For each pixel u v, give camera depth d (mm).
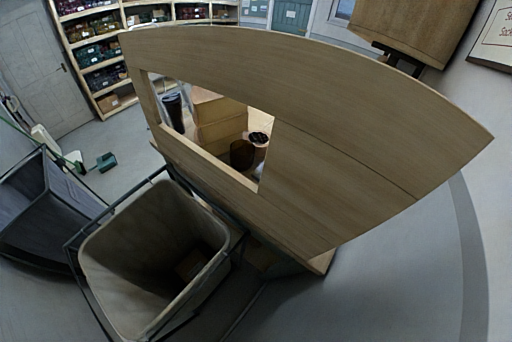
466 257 76
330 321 209
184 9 2100
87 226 386
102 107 2099
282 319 378
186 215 777
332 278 312
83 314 570
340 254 357
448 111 65
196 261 1042
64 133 1972
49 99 1535
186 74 217
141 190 1467
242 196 353
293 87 137
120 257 539
